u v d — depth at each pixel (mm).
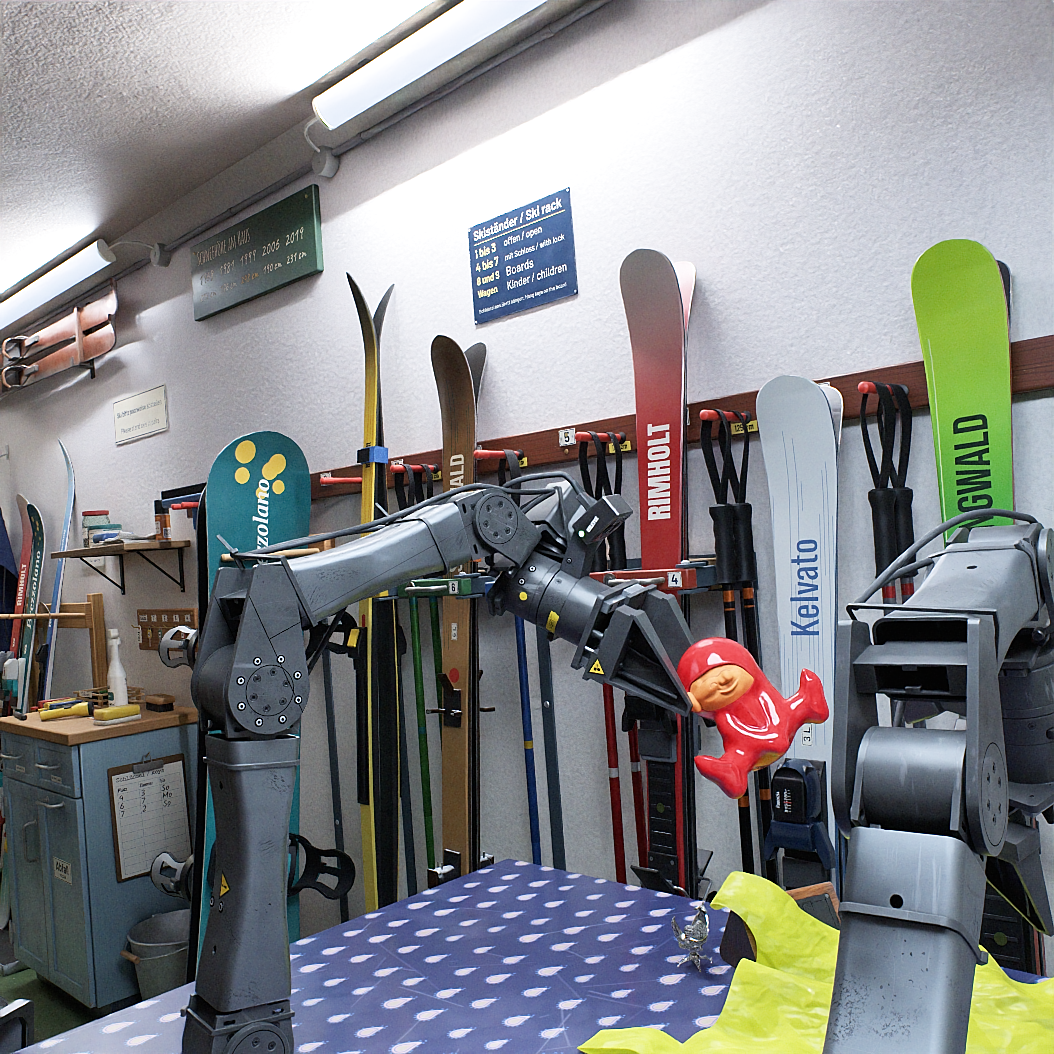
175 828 3006
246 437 2442
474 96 2159
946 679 572
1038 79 1374
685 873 1650
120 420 3461
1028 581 678
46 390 3927
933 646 581
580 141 1955
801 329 1640
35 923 3119
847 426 1591
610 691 1801
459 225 2210
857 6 1550
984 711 538
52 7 1914
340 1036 1039
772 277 1673
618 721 1948
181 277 3116
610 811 1972
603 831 1987
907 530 1452
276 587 762
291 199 2633
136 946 2742
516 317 2098
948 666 550
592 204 1940
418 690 2179
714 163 1743
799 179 1631
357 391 2499
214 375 2997
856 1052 488
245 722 741
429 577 2208
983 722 535
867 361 1563
